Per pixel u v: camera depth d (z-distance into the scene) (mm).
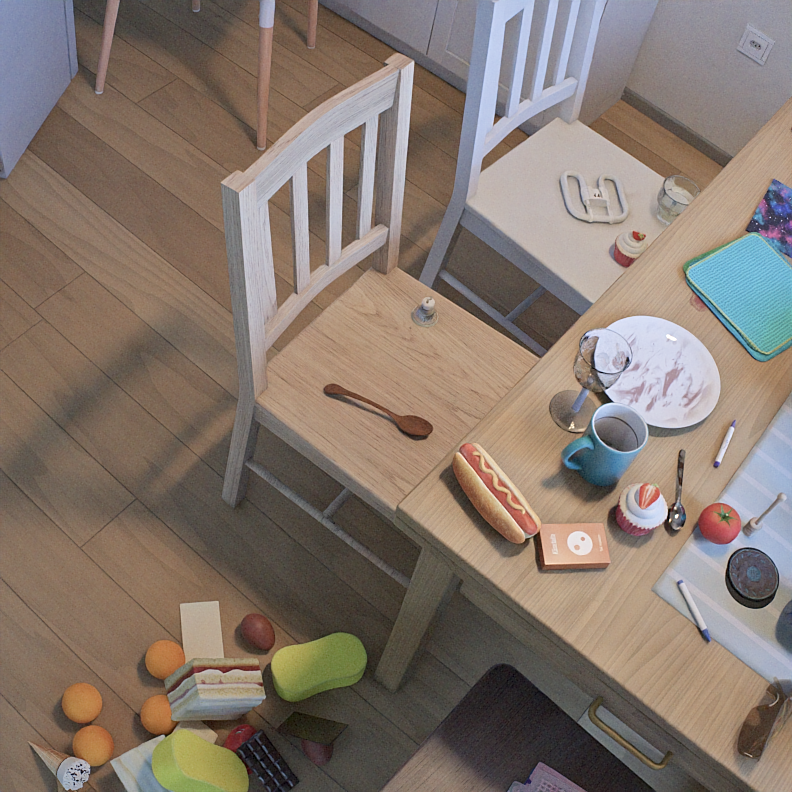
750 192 1806
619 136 2967
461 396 1834
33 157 2606
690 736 1245
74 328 2338
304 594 2075
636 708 1287
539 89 2105
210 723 1904
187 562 2075
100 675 1920
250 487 2187
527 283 2602
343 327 1878
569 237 2081
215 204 2599
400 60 1598
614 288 1627
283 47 2971
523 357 1899
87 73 2806
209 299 2435
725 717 1264
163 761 1686
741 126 2846
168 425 2239
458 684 2017
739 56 2704
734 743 1246
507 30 2682
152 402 2264
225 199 1426
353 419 1776
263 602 2053
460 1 2721
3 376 2242
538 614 1310
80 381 2265
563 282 2024
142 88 2798
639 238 2012
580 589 1337
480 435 1443
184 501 2147
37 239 2462
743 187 1810
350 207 2656
